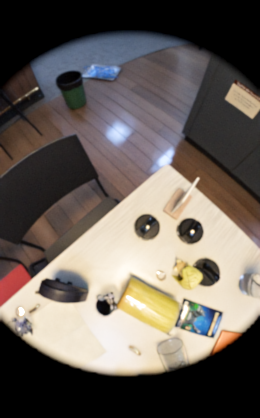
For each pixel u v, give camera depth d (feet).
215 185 4.086
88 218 2.260
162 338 0.994
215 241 1.230
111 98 5.270
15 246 3.535
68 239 2.158
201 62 6.398
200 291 1.103
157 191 1.382
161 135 4.662
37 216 1.737
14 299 1.069
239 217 3.778
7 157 4.439
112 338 0.996
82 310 1.061
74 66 6.162
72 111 5.059
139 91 5.409
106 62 6.213
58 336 0.987
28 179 1.417
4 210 1.377
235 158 3.532
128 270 1.161
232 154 3.527
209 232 1.256
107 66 5.975
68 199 3.955
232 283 1.115
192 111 3.557
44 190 1.620
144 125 4.802
